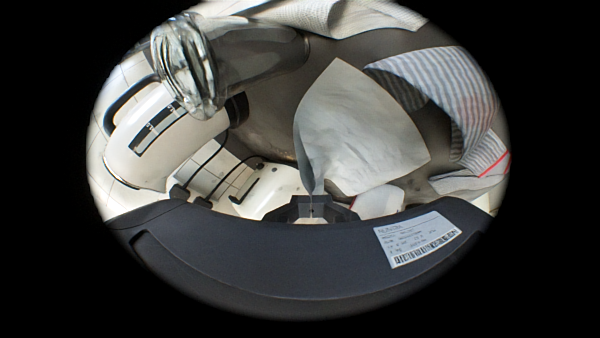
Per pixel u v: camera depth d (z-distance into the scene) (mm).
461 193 57
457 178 50
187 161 214
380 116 75
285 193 218
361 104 75
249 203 206
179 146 95
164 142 74
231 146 299
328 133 114
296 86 92
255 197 212
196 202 180
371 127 91
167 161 86
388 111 66
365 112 80
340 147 134
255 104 140
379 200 142
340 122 102
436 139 58
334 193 349
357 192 174
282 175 235
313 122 96
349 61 51
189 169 217
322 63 61
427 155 62
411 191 138
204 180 246
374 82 52
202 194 211
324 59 57
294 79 85
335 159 151
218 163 278
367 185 145
